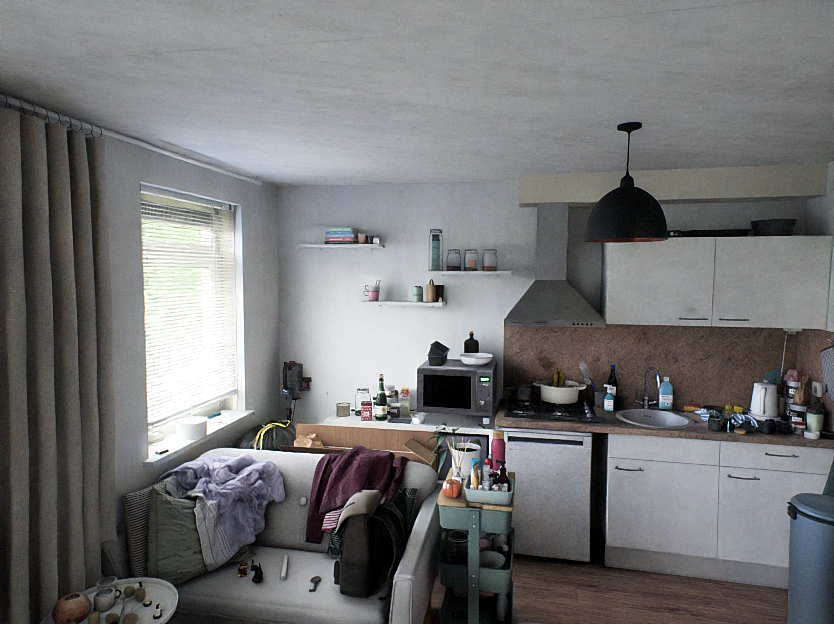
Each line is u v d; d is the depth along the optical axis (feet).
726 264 11.094
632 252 11.416
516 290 13.047
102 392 8.035
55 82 6.447
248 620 7.929
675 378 12.485
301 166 11.281
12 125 6.486
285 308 14.232
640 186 11.637
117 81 6.355
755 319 11.065
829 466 10.321
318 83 6.294
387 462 9.656
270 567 8.625
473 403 11.881
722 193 11.348
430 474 9.587
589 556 11.293
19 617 6.780
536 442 11.390
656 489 10.935
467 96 6.721
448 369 12.041
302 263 14.053
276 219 14.054
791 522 9.428
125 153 8.881
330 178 12.712
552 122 7.886
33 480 7.091
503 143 9.165
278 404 14.372
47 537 7.072
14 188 6.514
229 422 11.744
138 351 9.233
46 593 7.107
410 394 13.740
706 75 6.066
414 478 9.488
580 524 11.263
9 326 6.543
